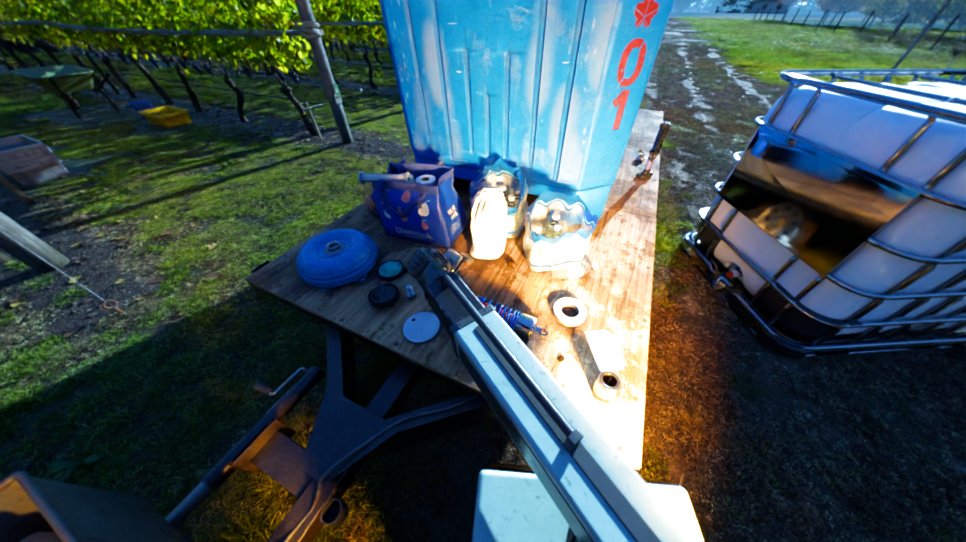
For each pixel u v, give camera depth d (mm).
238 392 1381
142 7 3789
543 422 396
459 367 884
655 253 2160
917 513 1059
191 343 1578
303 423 1281
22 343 1564
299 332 1626
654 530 315
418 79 1264
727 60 10067
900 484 1126
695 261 2110
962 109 1049
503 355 445
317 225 2395
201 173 3123
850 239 1171
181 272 1967
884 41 15431
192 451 1197
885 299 1167
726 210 1799
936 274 1124
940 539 1009
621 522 320
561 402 416
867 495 1096
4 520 481
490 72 1113
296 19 5817
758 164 1545
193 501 765
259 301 1803
